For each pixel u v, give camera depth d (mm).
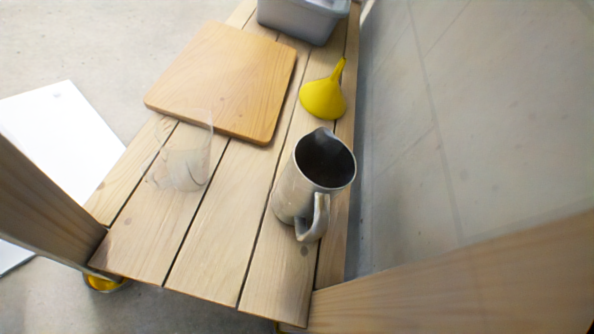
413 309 184
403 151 478
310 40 796
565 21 253
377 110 673
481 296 140
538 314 113
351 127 635
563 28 254
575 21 243
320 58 776
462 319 146
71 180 583
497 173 274
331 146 384
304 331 374
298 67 721
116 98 756
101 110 720
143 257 365
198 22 1079
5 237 233
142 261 362
